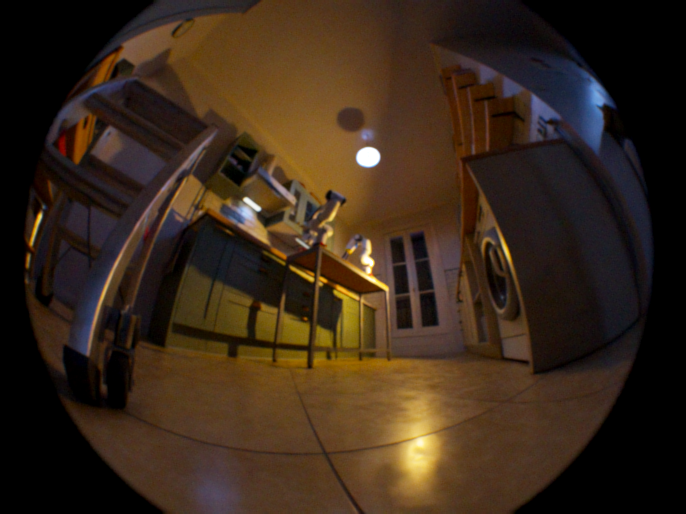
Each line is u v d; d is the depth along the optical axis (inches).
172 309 33.38
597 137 11.36
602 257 11.88
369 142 108.77
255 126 97.12
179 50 41.68
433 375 27.98
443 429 7.67
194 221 47.70
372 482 3.91
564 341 12.52
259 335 52.22
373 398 16.33
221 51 55.89
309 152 116.68
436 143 104.12
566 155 18.50
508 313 25.00
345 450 6.44
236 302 48.40
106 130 12.14
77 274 23.90
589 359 8.03
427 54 59.20
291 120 96.49
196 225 46.68
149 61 29.85
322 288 86.75
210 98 69.83
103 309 5.05
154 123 17.85
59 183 3.60
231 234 49.65
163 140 12.99
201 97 65.08
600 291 11.06
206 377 16.93
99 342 4.63
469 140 64.36
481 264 43.77
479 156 27.95
